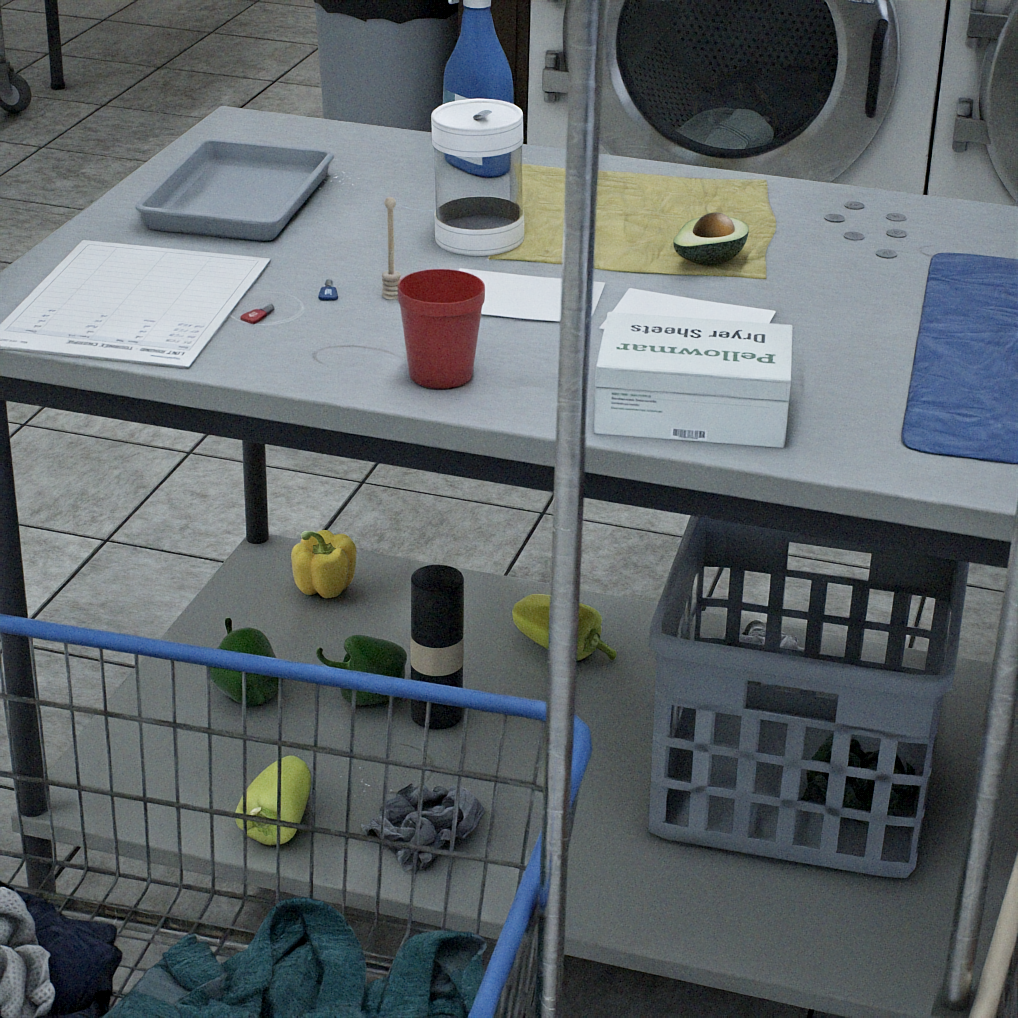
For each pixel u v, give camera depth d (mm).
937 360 2177
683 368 1992
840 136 4109
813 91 4697
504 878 2418
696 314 2267
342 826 2494
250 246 2404
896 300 2314
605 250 2414
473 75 2549
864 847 2472
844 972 2295
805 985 2276
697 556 2612
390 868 2429
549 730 1657
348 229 2454
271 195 2529
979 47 3997
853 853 2462
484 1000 1643
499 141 2332
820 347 2205
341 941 1958
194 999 1880
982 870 1606
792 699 2701
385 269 2356
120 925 2151
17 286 2294
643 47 4591
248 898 2159
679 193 2571
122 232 2431
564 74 4223
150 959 2651
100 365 2132
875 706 2317
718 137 4382
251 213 2479
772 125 4597
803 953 2320
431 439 2055
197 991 1881
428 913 2376
